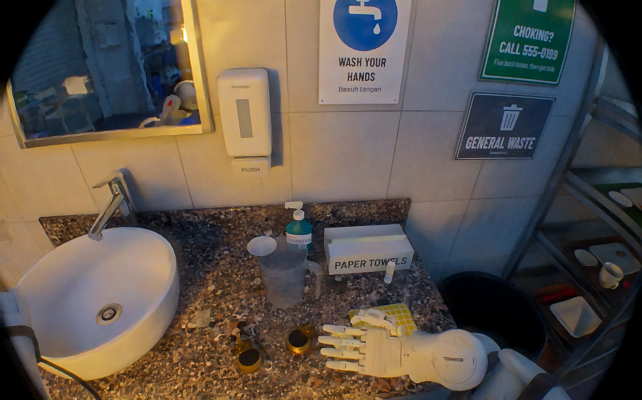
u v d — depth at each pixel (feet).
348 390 1.824
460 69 2.332
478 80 2.398
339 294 2.477
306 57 2.175
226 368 1.928
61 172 2.451
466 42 2.207
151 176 2.594
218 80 1.922
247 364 1.915
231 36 2.032
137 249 2.525
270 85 2.266
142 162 2.506
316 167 2.727
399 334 1.489
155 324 1.823
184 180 2.656
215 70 2.154
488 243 3.604
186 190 2.718
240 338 2.123
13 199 2.524
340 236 2.758
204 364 1.943
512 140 2.746
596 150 2.950
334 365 1.598
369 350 1.583
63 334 1.948
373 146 2.665
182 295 2.434
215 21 1.960
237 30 2.013
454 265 3.770
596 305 2.594
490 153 2.808
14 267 3.027
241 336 2.137
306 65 2.209
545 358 3.779
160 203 2.767
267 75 2.125
